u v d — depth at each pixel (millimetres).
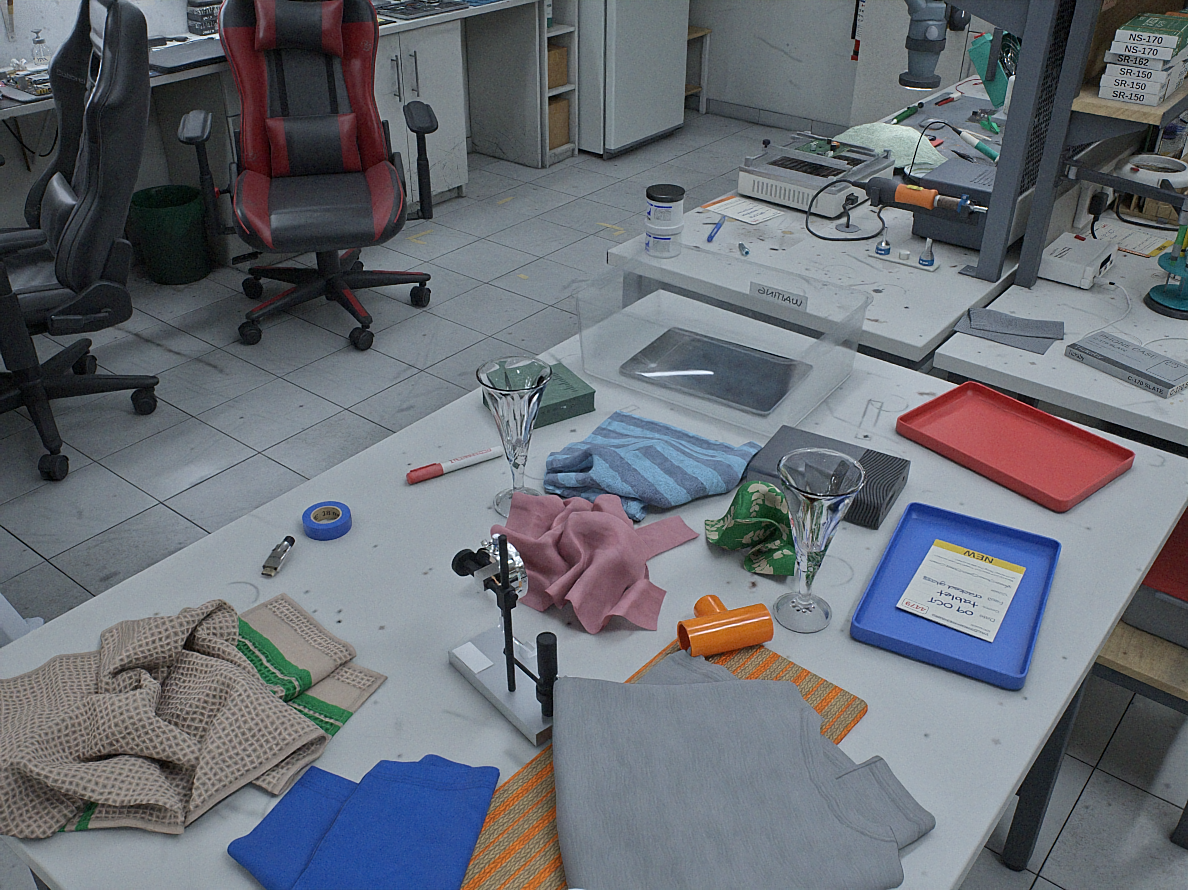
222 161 3798
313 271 3681
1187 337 1848
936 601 1235
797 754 1029
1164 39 1762
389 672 1143
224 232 3479
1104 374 1744
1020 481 1413
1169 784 2042
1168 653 1876
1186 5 2304
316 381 3323
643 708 1048
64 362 3176
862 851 927
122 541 2648
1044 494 1391
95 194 2730
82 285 2770
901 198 2150
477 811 971
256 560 1299
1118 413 1660
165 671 1107
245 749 1015
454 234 4337
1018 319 1874
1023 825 1826
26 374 2998
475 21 4895
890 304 1960
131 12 2659
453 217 4495
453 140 4511
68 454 2972
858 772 1020
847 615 1223
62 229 2801
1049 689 1128
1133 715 2188
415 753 1051
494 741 1064
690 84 5831
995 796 1012
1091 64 1935
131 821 968
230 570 1283
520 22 4739
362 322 3454
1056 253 2044
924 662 1160
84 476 2884
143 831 974
